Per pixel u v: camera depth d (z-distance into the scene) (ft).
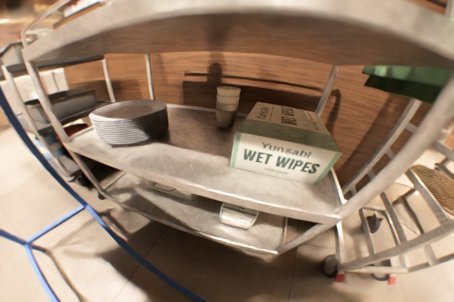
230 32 0.602
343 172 2.720
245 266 1.724
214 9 0.321
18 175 2.662
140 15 0.368
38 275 0.911
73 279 1.231
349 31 0.307
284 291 1.386
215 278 1.567
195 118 2.018
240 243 1.495
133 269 1.555
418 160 4.430
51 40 0.511
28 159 3.260
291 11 0.276
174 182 0.975
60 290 1.042
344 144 2.365
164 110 1.483
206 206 1.977
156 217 1.720
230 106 1.574
